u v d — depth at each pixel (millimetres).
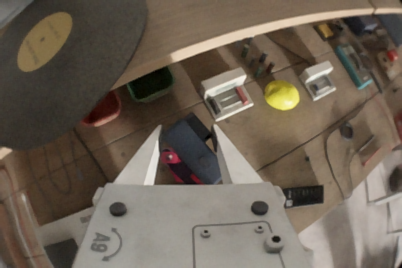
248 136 543
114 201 71
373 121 567
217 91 530
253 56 540
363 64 580
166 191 78
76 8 223
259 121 553
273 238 53
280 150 537
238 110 546
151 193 77
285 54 605
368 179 1370
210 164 182
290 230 59
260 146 538
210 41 217
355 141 548
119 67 201
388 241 1219
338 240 1256
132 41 208
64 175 505
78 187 499
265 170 524
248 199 74
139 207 70
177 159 500
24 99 191
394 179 1274
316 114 564
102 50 206
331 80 559
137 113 549
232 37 227
